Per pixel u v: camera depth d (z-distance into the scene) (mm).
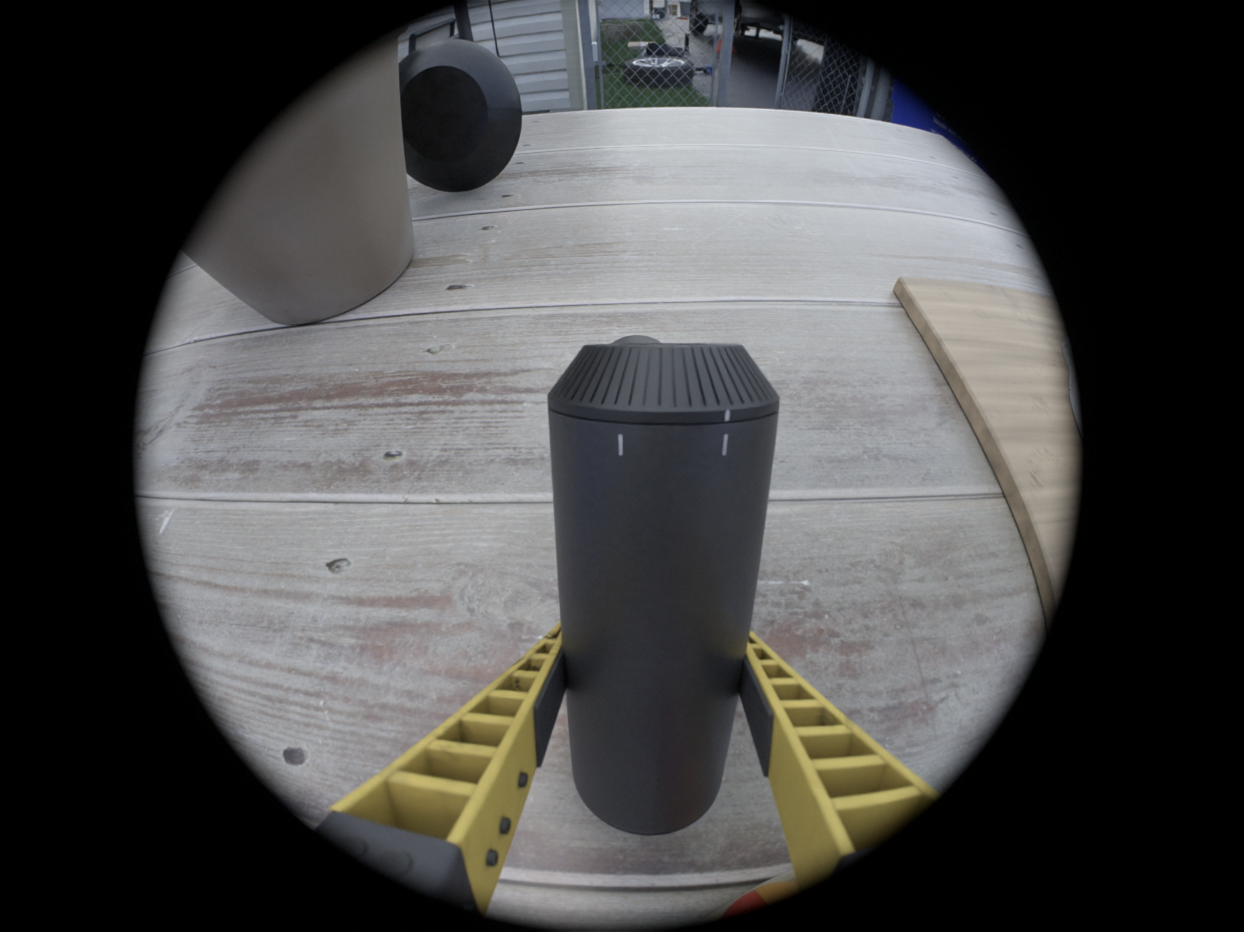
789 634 166
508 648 169
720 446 72
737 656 93
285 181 201
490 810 55
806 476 206
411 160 375
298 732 150
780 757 69
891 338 259
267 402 258
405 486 215
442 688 161
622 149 454
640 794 98
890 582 174
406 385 257
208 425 250
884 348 254
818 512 195
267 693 159
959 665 152
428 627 175
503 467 219
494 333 279
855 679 154
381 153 245
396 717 155
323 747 148
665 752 93
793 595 175
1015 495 183
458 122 354
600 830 132
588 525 81
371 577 188
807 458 212
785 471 209
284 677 163
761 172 406
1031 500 176
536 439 228
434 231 367
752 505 80
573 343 269
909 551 181
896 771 54
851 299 283
